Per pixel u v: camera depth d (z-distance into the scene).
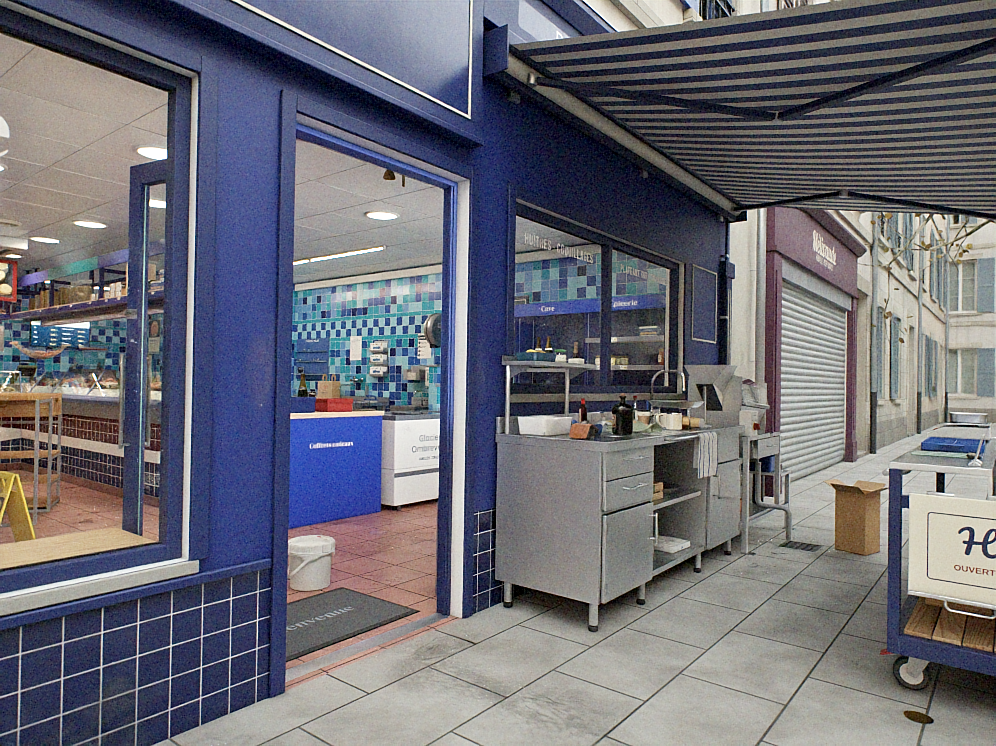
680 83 3.241
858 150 3.753
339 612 3.193
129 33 1.941
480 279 3.244
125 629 1.960
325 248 6.869
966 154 3.574
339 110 2.563
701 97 3.371
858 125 3.378
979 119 3.084
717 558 4.340
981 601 2.209
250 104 2.266
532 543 3.188
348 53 2.514
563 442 3.087
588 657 2.728
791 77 2.943
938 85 2.791
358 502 5.522
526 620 3.144
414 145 2.861
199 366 2.115
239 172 2.236
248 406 2.268
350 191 4.790
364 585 3.642
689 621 3.166
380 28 2.639
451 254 3.201
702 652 2.799
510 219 3.406
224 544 2.203
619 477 3.076
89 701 1.885
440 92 2.916
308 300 9.205
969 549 2.231
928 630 2.417
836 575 3.989
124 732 1.960
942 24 2.319
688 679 2.539
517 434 3.300
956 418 3.490
